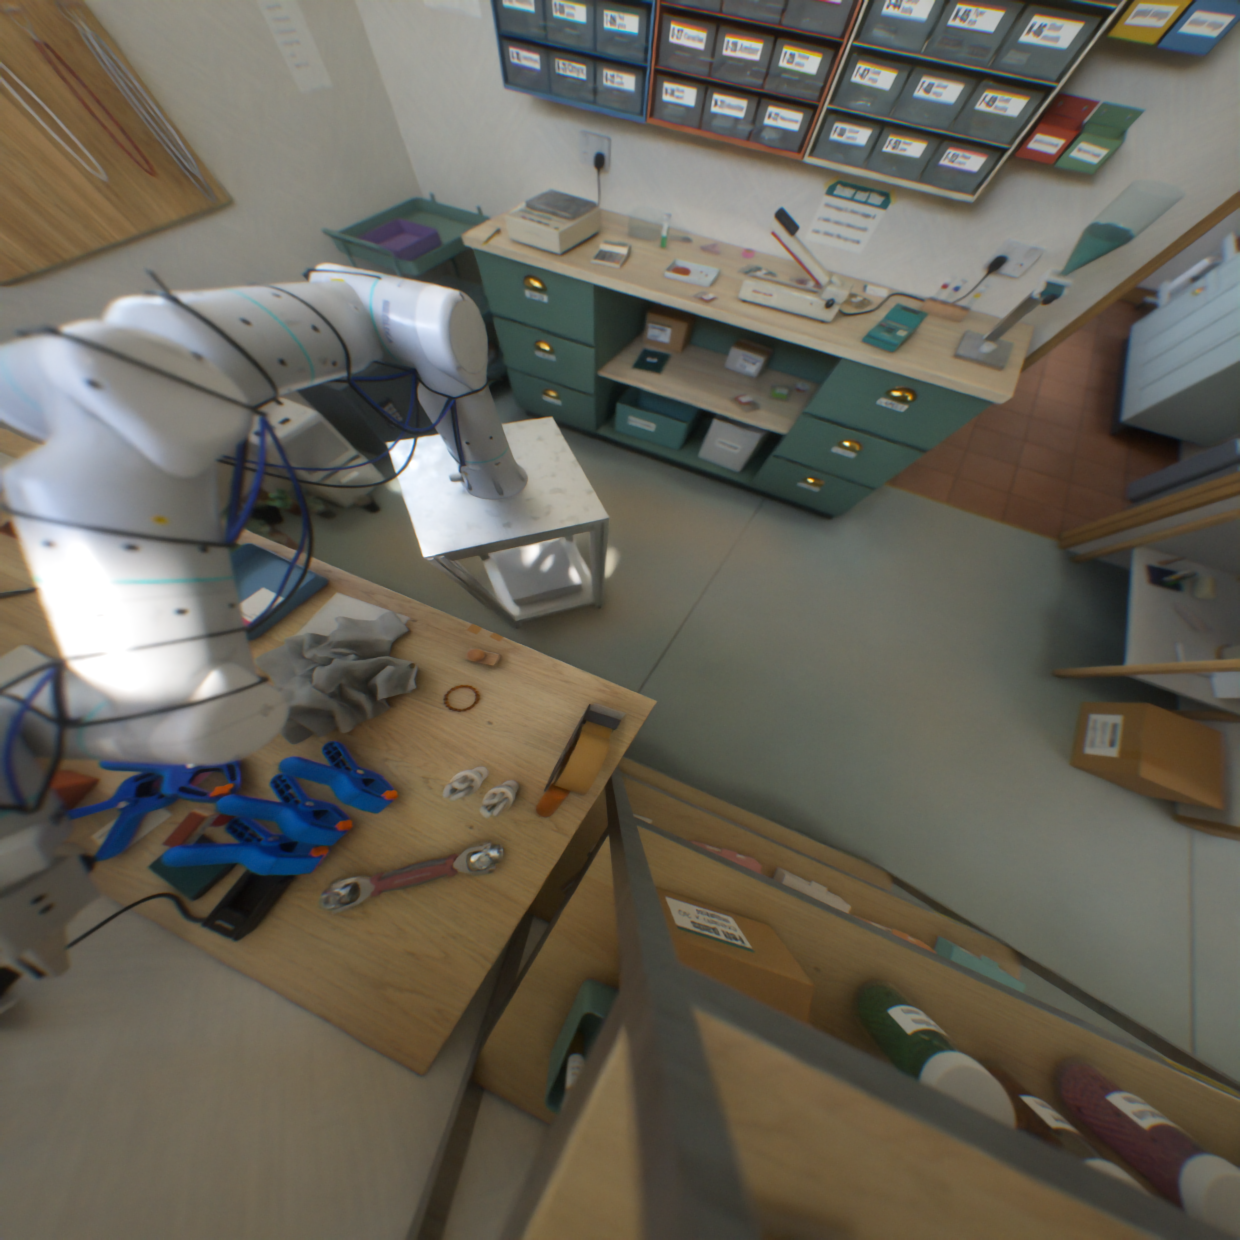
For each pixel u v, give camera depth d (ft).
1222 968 4.113
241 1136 1.144
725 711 4.950
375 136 4.424
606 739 1.805
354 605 2.263
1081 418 7.889
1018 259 3.552
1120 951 4.123
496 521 2.638
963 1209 0.709
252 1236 0.985
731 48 2.888
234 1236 0.974
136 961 1.468
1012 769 4.855
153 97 3.116
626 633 5.320
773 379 5.398
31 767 0.972
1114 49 2.553
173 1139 1.085
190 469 0.939
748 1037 0.790
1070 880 4.376
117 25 2.856
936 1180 0.722
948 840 4.475
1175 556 5.763
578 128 3.948
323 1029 1.503
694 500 6.380
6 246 2.968
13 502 0.803
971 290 3.841
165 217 3.506
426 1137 1.315
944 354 3.676
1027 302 3.376
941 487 6.834
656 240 4.265
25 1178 0.933
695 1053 0.679
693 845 1.982
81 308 3.444
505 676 2.141
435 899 1.708
